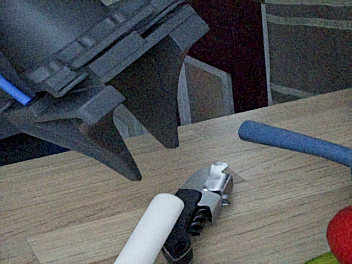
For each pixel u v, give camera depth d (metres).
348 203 0.415
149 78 0.354
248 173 0.468
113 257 0.381
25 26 0.305
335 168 0.463
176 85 0.365
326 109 0.572
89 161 0.512
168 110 0.374
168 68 0.339
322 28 1.032
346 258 0.277
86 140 0.368
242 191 0.444
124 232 0.406
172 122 0.385
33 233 0.415
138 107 0.394
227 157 0.497
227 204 0.420
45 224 0.424
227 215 0.415
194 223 0.390
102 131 0.332
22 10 0.302
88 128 0.302
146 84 0.362
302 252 0.368
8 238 0.411
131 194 0.454
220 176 0.439
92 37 0.299
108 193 0.458
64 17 0.308
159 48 0.324
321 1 1.024
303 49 1.097
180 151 0.515
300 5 1.069
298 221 0.400
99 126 0.323
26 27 0.305
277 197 0.431
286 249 0.373
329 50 1.043
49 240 0.405
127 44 0.299
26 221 0.430
